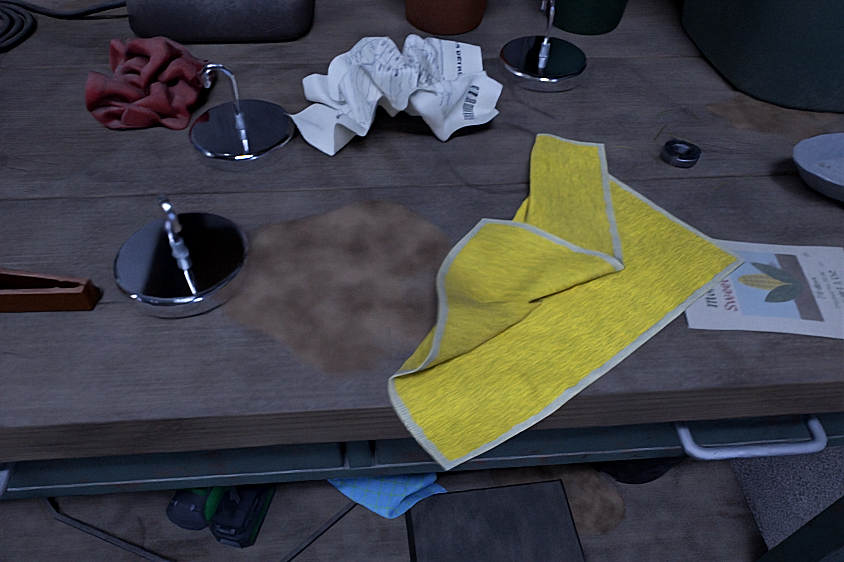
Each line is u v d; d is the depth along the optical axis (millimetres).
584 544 939
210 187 442
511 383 333
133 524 944
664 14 648
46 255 393
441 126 471
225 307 364
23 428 314
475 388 331
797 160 433
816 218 434
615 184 452
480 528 923
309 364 338
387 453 464
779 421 475
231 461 454
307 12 582
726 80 560
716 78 562
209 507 756
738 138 499
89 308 360
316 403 325
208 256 373
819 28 464
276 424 331
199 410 321
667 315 369
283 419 328
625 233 417
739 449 432
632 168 469
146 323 358
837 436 508
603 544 940
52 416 316
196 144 454
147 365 339
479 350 348
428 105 451
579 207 432
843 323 366
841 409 371
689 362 348
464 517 933
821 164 460
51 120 493
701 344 357
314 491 986
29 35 586
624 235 416
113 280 380
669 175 464
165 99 474
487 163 469
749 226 427
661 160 476
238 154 447
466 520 930
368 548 928
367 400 327
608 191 445
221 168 453
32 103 509
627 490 999
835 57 478
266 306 364
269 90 531
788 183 460
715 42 557
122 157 463
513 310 353
